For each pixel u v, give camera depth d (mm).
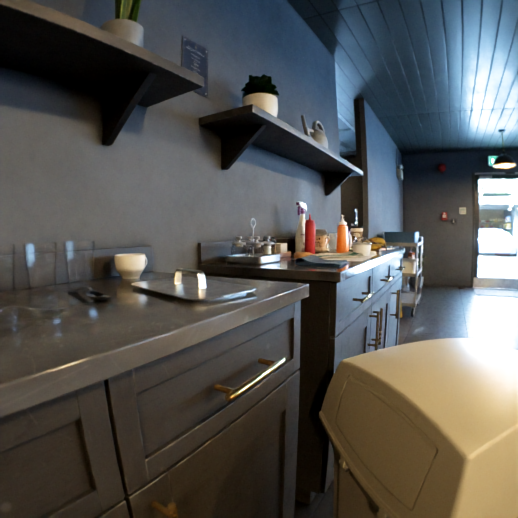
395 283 1990
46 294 618
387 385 544
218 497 515
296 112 1906
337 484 710
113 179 899
